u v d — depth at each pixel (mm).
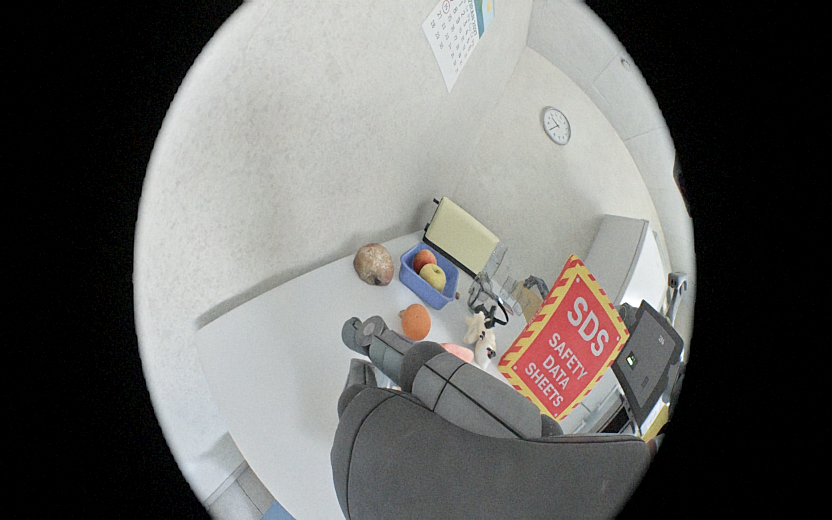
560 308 315
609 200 863
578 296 286
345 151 283
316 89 156
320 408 170
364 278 390
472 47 350
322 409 171
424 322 322
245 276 199
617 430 217
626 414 208
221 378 102
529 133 1071
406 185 600
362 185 389
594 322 259
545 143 1037
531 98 956
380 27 146
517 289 1383
